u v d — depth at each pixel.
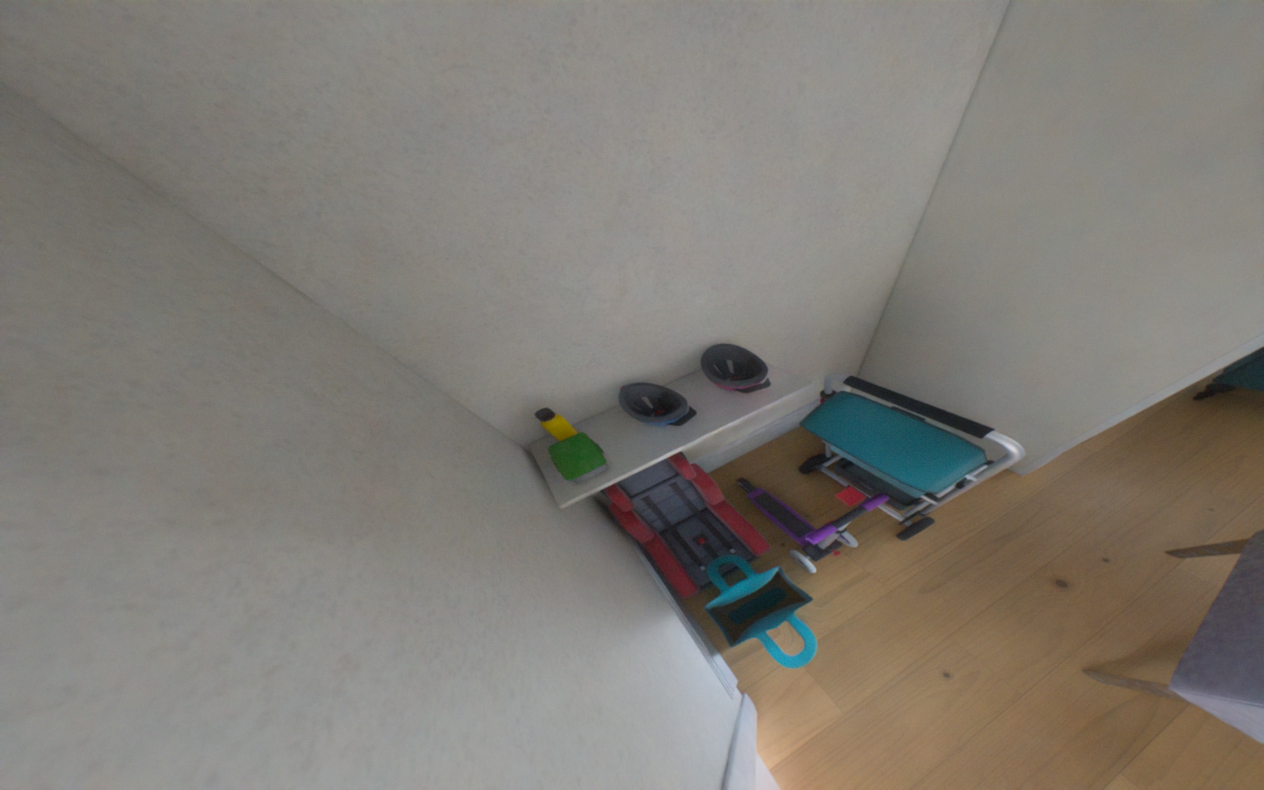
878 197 0.919
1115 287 0.838
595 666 0.447
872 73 0.669
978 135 0.846
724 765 0.565
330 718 0.181
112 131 0.353
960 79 0.769
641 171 0.608
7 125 0.282
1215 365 0.796
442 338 0.662
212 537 0.195
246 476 0.237
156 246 0.326
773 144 0.681
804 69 0.608
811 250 0.949
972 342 1.196
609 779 0.320
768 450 1.803
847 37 0.602
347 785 0.168
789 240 0.886
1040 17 0.672
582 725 0.343
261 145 0.402
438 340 0.661
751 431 1.678
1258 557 0.821
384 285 0.557
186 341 0.276
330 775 0.165
